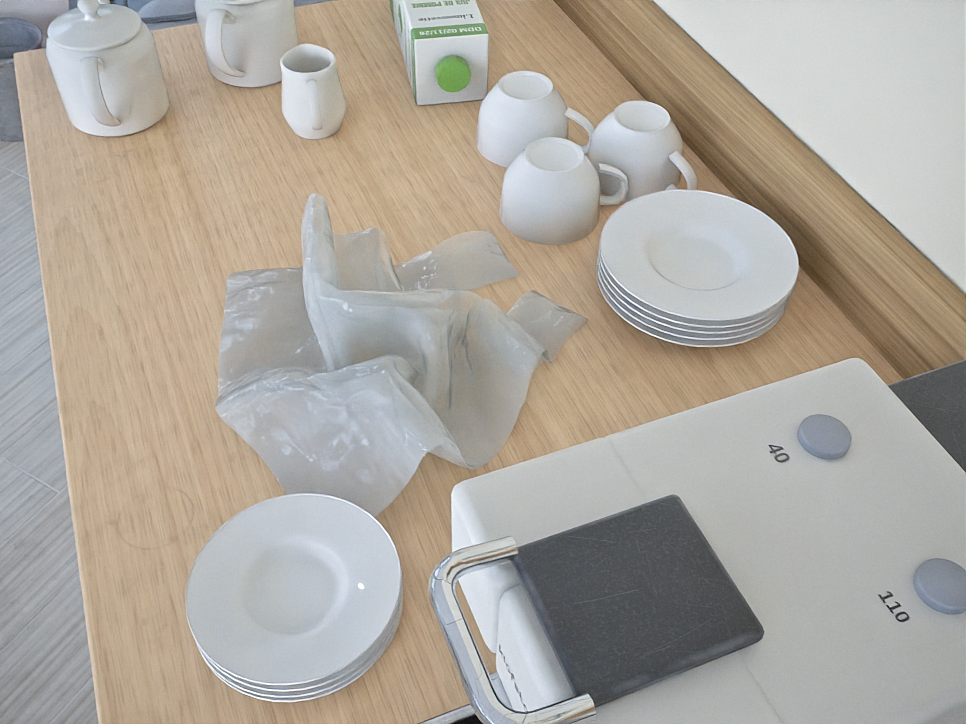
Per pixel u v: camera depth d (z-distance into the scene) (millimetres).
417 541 597
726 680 305
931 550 339
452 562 316
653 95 929
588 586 317
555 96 850
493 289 756
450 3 925
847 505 351
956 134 619
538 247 792
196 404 669
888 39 653
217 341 711
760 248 728
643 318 701
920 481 359
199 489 620
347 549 551
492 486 354
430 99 927
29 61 972
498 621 339
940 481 360
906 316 678
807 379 394
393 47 1007
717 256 735
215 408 667
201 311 732
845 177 731
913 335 676
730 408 382
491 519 344
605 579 318
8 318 1978
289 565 552
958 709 307
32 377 1869
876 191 703
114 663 539
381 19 1047
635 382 692
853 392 389
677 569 322
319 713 522
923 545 340
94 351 701
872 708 299
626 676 296
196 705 523
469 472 634
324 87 850
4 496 1679
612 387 688
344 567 545
